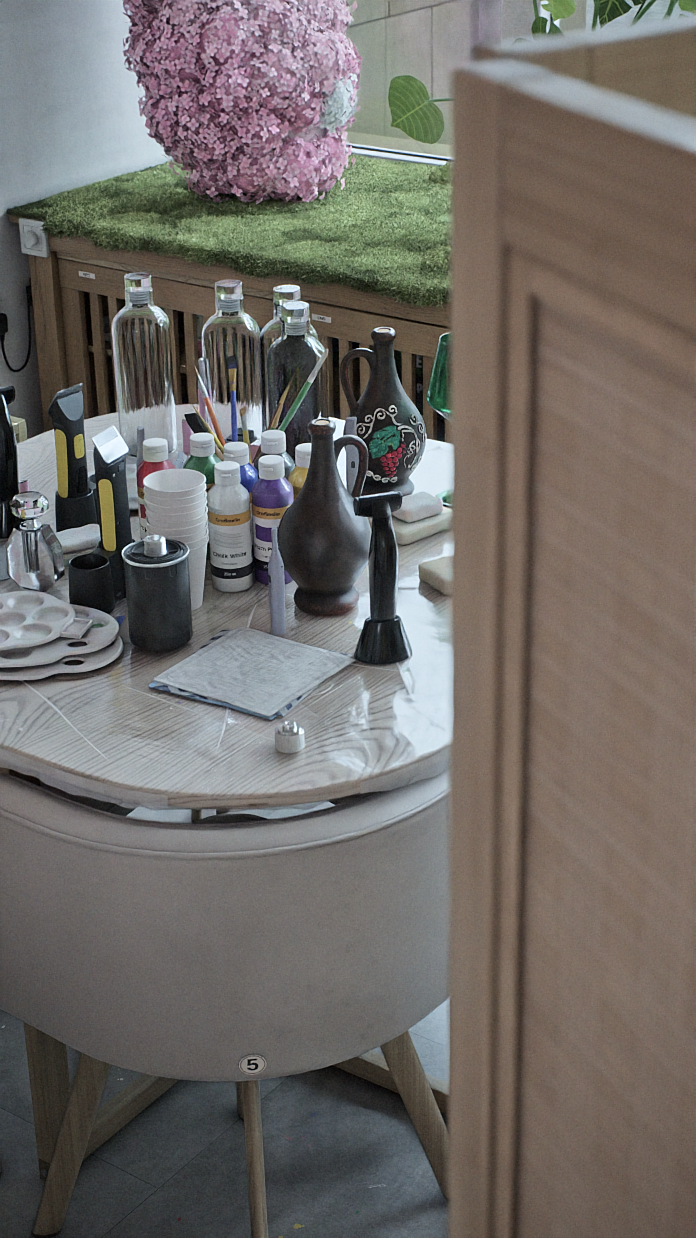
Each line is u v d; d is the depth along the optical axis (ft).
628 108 1.868
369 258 14.012
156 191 15.895
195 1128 9.076
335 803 8.975
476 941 2.456
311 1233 8.457
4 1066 9.502
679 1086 2.109
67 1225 8.528
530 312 2.056
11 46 15.210
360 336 13.881
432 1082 9.127
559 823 2.245
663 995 2.102
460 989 2.532
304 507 7.985
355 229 14.718
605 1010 2.232
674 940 2.057
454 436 2.235
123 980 7.086
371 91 19.078
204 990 7.033
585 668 2.117
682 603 1.914
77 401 8.682
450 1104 2.640
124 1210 8.604
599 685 2.097
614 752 2.096
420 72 19.658
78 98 15.921
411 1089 8.340
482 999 2.474
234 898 6.838
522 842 2.333
